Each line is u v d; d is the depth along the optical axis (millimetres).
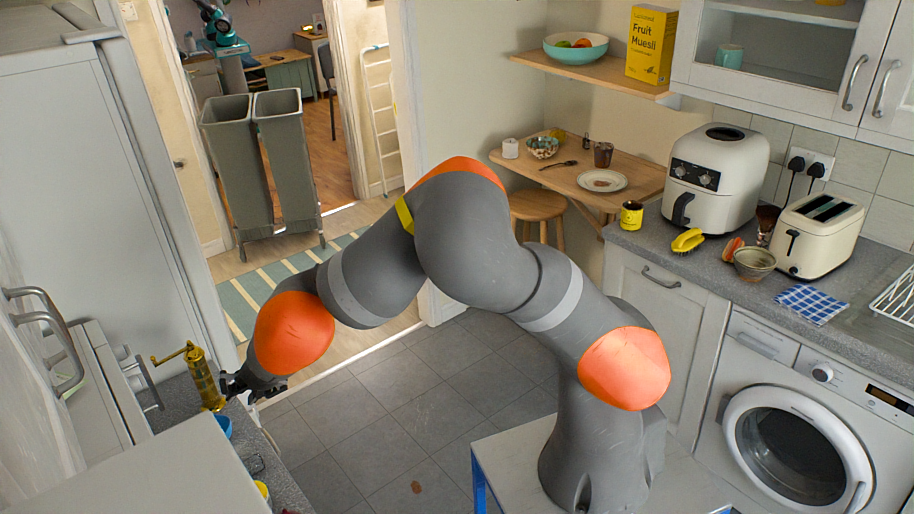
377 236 894
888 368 1522
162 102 3268
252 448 1378
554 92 2896
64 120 1202
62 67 1164
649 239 2057
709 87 1912
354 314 913
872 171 1926
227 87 5240
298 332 975
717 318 1902
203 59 5360
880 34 1501
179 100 3308
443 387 2776
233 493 310
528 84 2858
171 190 1389
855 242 1868
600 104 2702
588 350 967
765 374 1858
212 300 1571
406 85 2435
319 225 3746
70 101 1195
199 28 5627
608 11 2482
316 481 2377
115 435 1073
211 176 3590
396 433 2562
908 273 1845
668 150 2512
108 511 304
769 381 1856
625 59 2488
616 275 2187
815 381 1727
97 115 1234
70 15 1431
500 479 1305
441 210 790
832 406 1719
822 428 1717
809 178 2090
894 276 1825
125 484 318
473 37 2544
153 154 1332
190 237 1464
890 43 1492
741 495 2141
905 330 1631
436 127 2620
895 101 1530
